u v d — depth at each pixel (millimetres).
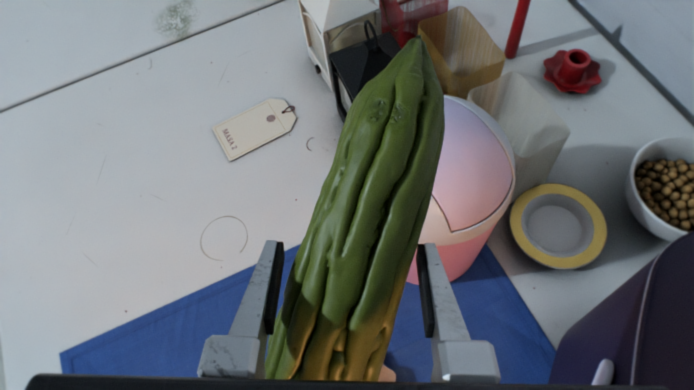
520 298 461
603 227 471
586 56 546
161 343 473
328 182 148
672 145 472
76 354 476
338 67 486
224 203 538
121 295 500
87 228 540
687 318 242
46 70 658
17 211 559
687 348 236
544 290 463
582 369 319
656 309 248
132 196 554
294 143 566
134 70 643
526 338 444
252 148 566
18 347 485
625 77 566
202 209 538
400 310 467
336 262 142
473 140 337
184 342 471
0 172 587
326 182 150
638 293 267
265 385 106
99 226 540
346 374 145
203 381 106
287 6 671
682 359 234
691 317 242
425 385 106
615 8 606
